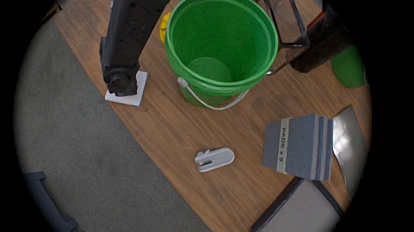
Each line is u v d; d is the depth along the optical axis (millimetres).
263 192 384
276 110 418
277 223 366
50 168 1153
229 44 350
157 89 411
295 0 487
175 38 266
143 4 156
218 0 251
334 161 405
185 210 1164
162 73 419
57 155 1174
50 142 1186
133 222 1130
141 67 419
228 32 320
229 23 297
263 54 256
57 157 1171
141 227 1127
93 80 407
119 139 1221
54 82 1265
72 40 423
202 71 421
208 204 374
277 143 341
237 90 230
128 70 275
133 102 389
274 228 363
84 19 435
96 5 445
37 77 1264
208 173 385
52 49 1312
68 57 1306
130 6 154
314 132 238
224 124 406
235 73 394
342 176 399
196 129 400
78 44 422
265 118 413
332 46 300
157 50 428
